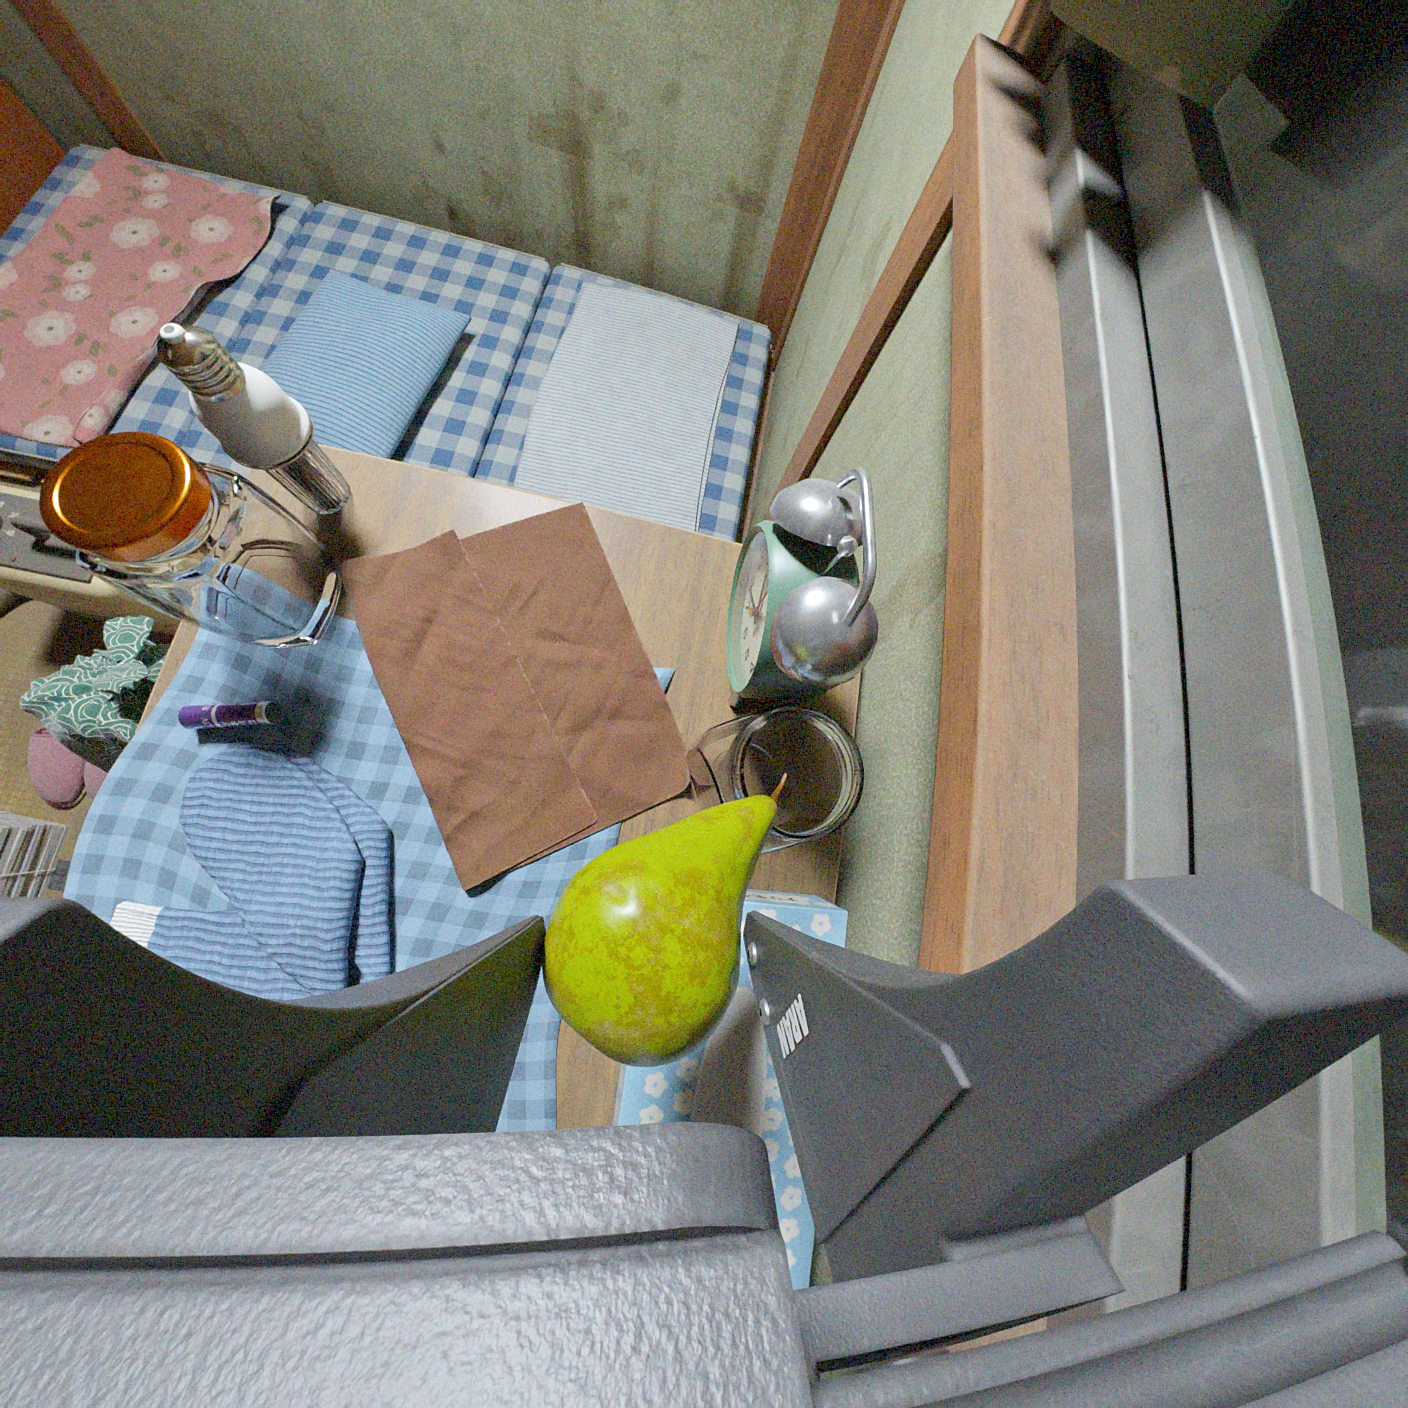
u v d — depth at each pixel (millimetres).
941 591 276
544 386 1030
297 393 831
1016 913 147
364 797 258
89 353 853
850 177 766
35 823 750
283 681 260
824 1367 63
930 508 306
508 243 1122
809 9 684
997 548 172
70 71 831
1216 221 160
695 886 122
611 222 1047
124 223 912
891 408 402
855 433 488
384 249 1025
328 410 839
